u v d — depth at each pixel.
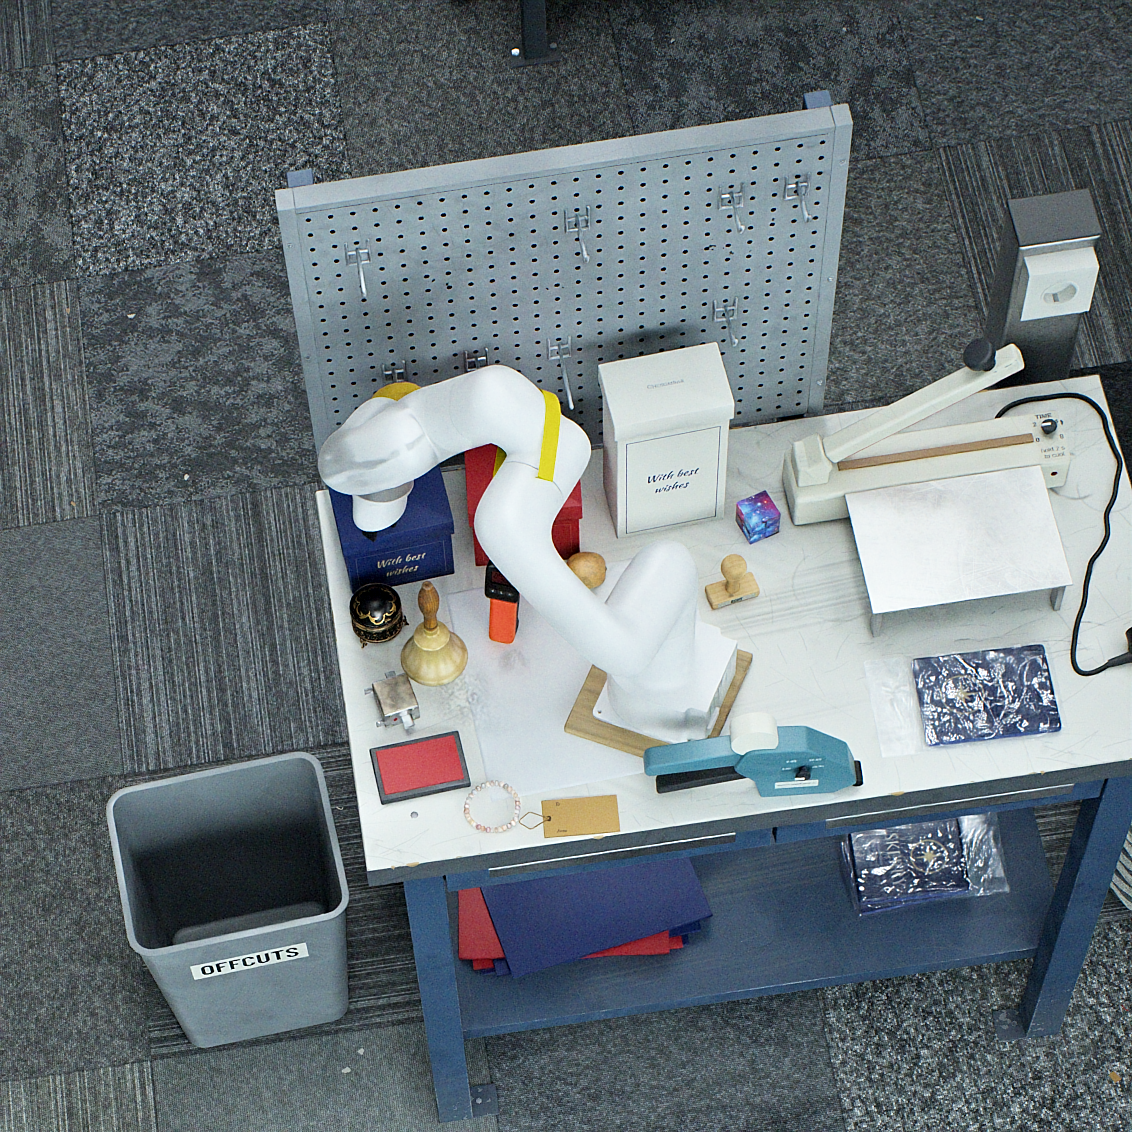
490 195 3.126
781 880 4.061
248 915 4.326
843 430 3.397
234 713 4.492
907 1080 4.126
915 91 4.924
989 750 3.333
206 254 4.898
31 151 5.032
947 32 4.975
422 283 3.246
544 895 4.049
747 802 3.330
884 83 4.937
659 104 4.959
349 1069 4.206
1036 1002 4.030
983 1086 4.112
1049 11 4.977
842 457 3.407
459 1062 3.968
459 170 3.110
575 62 5.016
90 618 4.592
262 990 4.073
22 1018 4.289
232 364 4.791
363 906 4.324
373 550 3.417
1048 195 3.397
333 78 5.047
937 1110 4.102
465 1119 4.157
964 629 3.407
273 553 4.617
